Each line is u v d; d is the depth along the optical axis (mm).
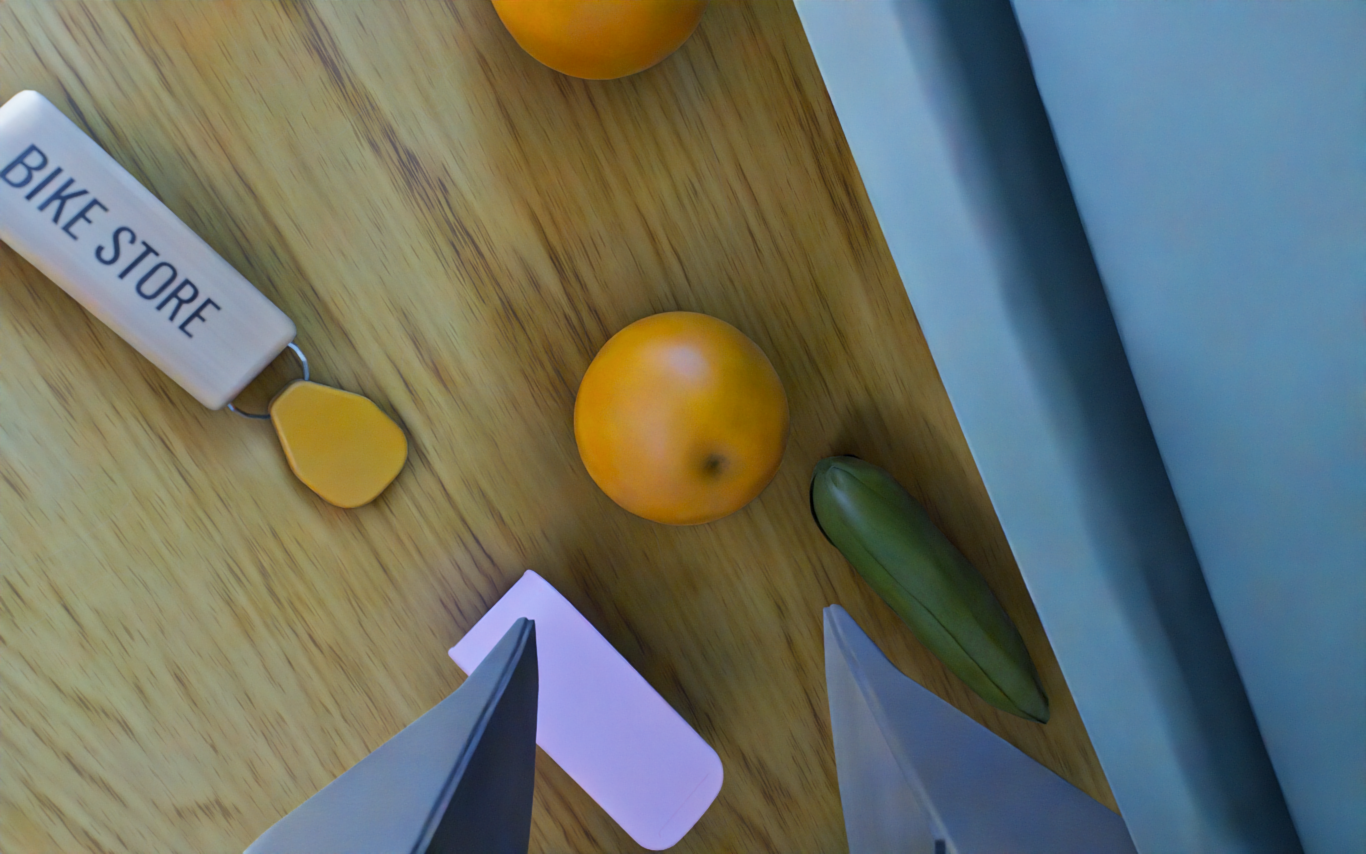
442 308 385
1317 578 73
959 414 87
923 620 456
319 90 360
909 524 435
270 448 367
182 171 346
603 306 411
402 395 383
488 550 404
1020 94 72
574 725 379
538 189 395
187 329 335
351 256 370
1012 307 75
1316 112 56
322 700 385
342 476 372
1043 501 84
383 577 389
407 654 396
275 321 346
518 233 394
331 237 367
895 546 433
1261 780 91
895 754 145
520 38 354
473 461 397
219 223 352
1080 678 94
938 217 76
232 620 369
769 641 462
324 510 377
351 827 134
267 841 133
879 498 428
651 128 410
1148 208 67
